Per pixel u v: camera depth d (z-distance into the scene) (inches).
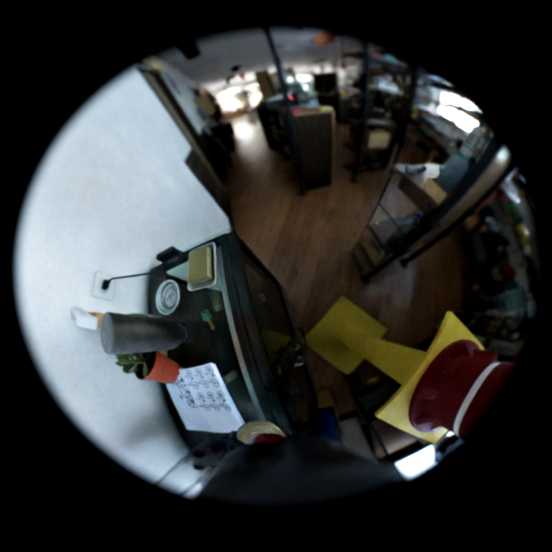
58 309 3.37
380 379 23.21
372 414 18.16
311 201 58.68
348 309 40.47
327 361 36.52
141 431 4.04
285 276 49.04
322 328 40.20
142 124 13.02
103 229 9.44
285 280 48.54
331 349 37.28
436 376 4.35
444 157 32.87
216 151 74.77
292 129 31.60
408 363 8.66
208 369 8.81
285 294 39.77
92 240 7.98
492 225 16.04
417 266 39.42
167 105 19.81
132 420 4.27
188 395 8.45
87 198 6.84
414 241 17.56
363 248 38.74
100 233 9.03
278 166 74.58
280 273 49.79
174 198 25.29
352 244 47.98
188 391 8.60
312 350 38.77
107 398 3.84
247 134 118.62
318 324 40.89
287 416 7.46
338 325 39.46
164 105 18.30
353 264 45.47
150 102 12.51
